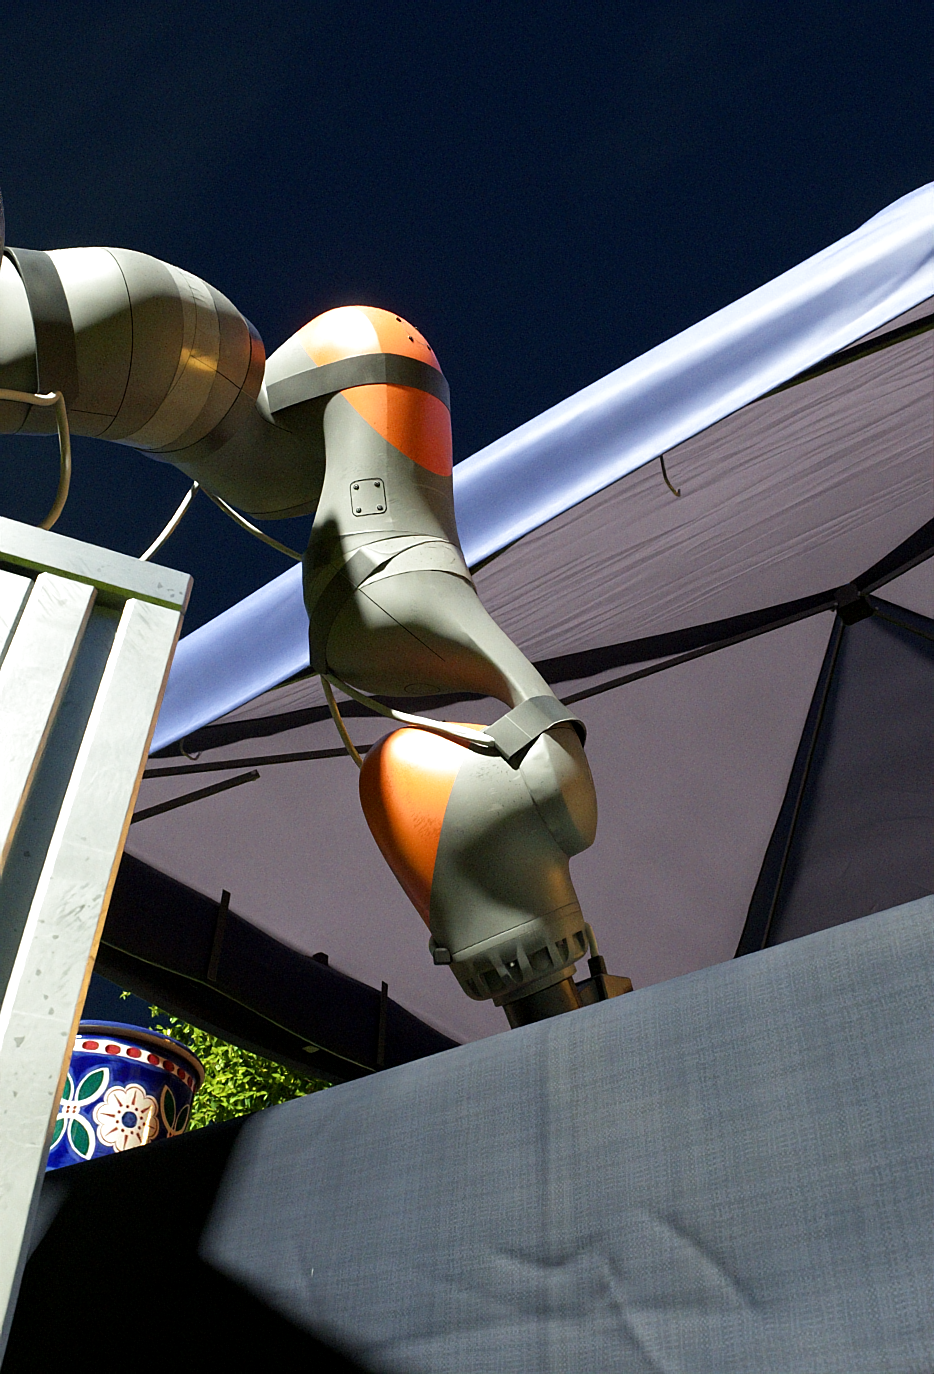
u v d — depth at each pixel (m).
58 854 0.249
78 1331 0.502
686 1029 0.408
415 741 0.768
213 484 0.898
